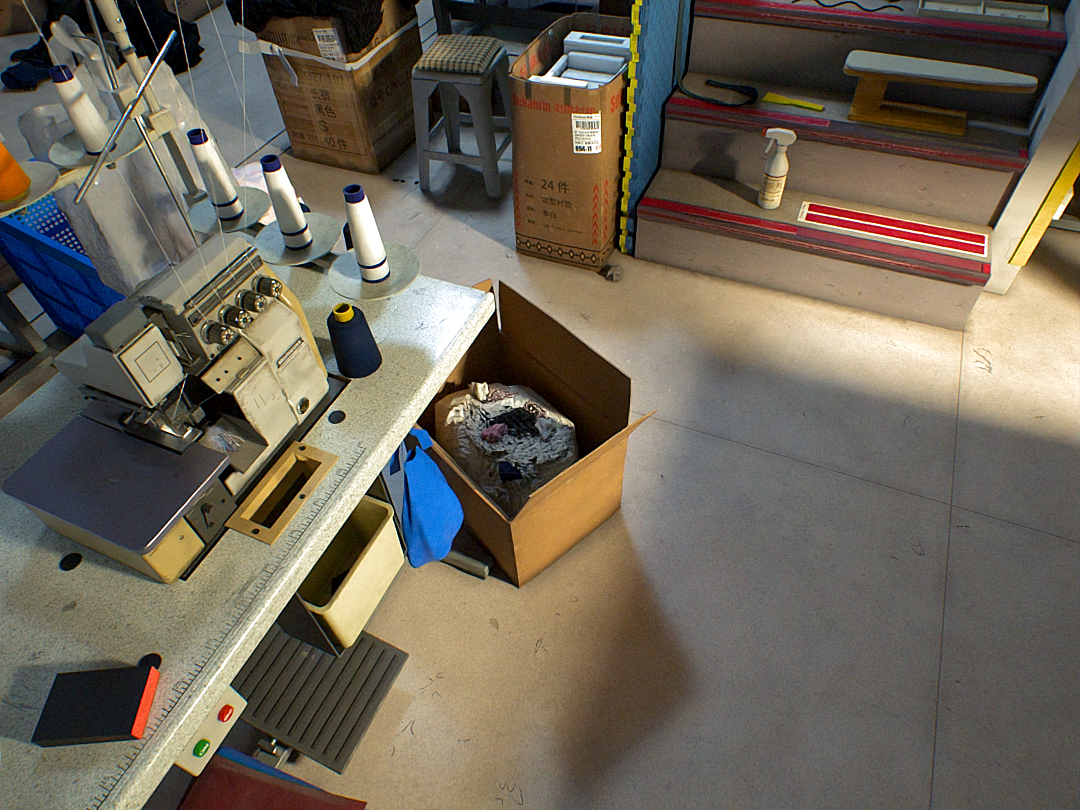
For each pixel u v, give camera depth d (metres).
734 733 1.392
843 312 2.188
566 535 1.600
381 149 2.816
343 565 1.163
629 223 2.309
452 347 1.064
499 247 2.491
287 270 1.207
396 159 2.928
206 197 1.171
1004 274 2.157
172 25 3.577
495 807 1.325
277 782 0.937
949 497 1.729
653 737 1.394
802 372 2.027
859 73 2.003
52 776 0.685
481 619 1.573
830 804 1.303
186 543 0.812
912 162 2.049
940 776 1.326
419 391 1.006
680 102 2.210
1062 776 1.317
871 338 2.107
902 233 2.076
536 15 3.035
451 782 1.356
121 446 0.846
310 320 1.117
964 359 2.033
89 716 0.700
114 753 0.697
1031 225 2.021
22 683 0.748
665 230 2.279
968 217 2.095
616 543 1.685
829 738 1.378
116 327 0.729
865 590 1.578
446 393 1.772
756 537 1.679
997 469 1.777
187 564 0.823
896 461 1.807
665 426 1.917
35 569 0.839
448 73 2.416
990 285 2.200
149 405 0.795
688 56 2.378
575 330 2.188
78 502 0.794
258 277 0.851
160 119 1.064
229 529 0.865
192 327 0.784
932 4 2.087
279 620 1.048
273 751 1.310
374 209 2.687
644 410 1.959
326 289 1.168
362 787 1.357
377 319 1.112
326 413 0.984
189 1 3.999
